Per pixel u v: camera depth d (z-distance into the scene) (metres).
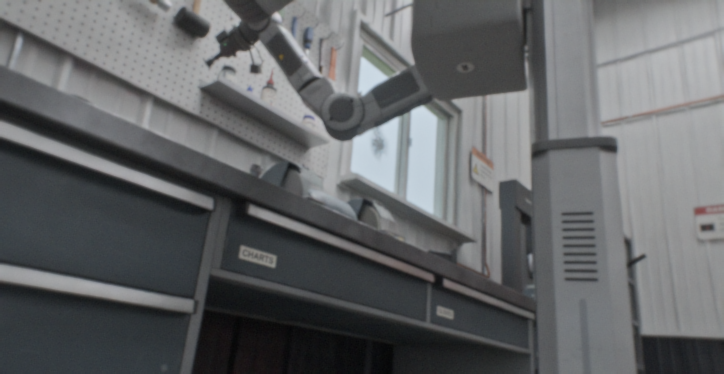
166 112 1.576
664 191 4.054
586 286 0.664
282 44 1.201
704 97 4.102
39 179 0.687
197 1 1.633
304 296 1.025
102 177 0.751
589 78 0.777
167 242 0.814
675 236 3.924
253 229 0.950
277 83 1.906
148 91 1.511
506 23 0.810
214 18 1.724
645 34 4.531
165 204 0.821
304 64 1.181
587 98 0.763
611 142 0.714
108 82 1.450
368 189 2.193
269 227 0.980
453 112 3.100
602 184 0.700
